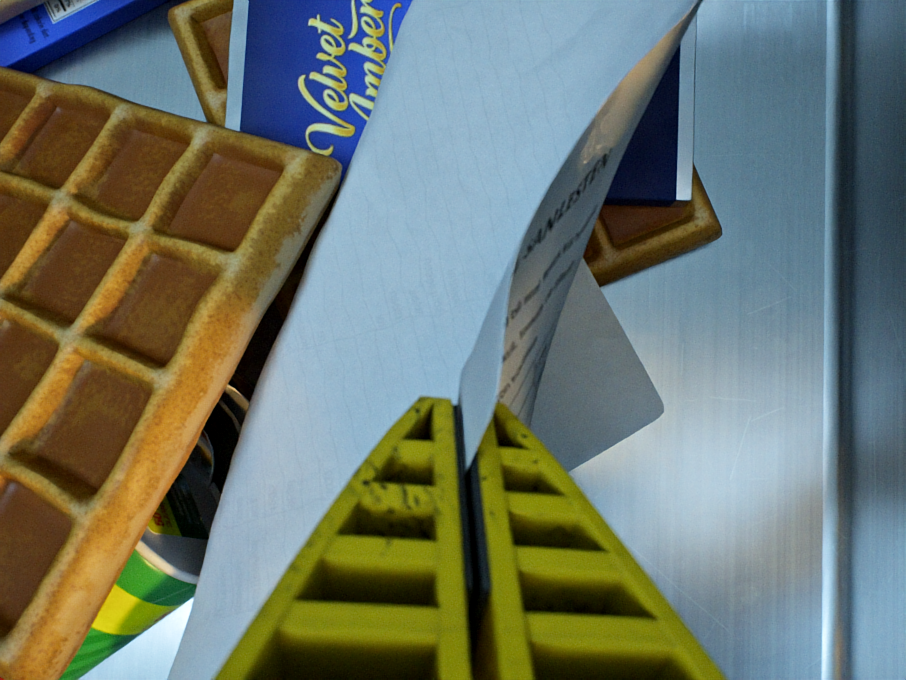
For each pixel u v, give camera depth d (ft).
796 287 0.827
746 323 0.826
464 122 0.668
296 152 0.635
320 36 0.782
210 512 0.787
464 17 0.701
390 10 0.781
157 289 0.641
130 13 0.862
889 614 0.711
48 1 0.847
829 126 0.838
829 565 0.801
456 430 0.303
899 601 0.696
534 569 0.236
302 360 0.652
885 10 0.763
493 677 0.211
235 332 0.604
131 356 0.595
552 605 0.248
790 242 0.831
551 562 0.239
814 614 0.800
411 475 0.286
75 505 0.549
